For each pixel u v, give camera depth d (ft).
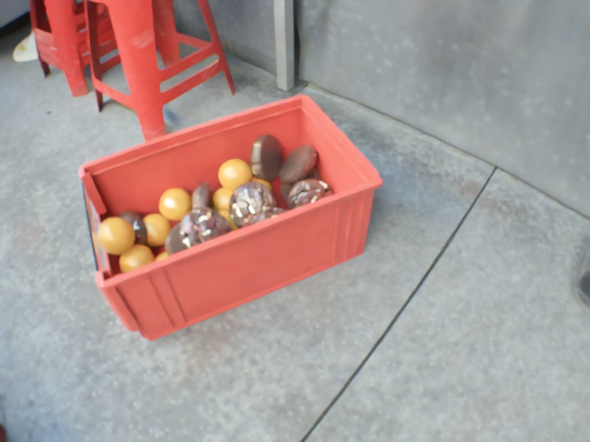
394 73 3.571
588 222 3.100
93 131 3.915
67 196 3.336
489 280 2.771
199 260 2.207
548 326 2.523
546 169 3.128
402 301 2.684
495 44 2.811
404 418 2.202
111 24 4.173
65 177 3.491
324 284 2.776
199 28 4.791
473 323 2.566
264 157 2.947
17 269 2.848
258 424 2.196
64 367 2.373
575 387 2.234
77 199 3.309
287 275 2.693
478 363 2.391
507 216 3.144
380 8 3.228
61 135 3.904
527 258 2.882
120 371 2.377
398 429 2.163
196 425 2.186
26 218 3.183
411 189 3.332
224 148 2.987
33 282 2.777
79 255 2.936
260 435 2.156
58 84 4.607
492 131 3.280
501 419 2.158
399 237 3.021
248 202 2.713
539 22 2.448
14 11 5.420
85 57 4.144
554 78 2.636
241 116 2.861
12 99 4.491
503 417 2.165
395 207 3.208
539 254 2.902
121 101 3.608
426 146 3.680
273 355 2.461
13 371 2.325
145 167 2.781
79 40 3.967
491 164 3.536
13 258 2.915
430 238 3.012
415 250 2.945
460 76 3.176
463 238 3.009
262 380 2.361
